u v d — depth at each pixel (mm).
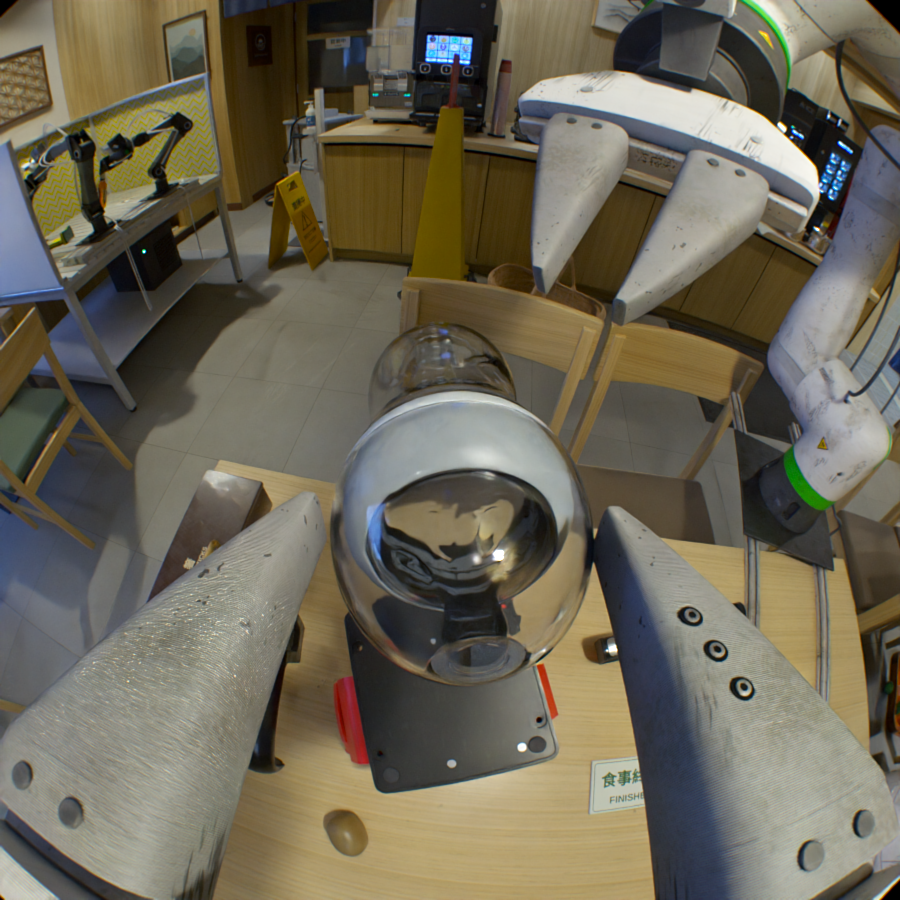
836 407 429
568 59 1762
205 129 1424
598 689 425
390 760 280
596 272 2144
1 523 1102
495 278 1932
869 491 1596
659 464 1572
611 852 296
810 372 476
